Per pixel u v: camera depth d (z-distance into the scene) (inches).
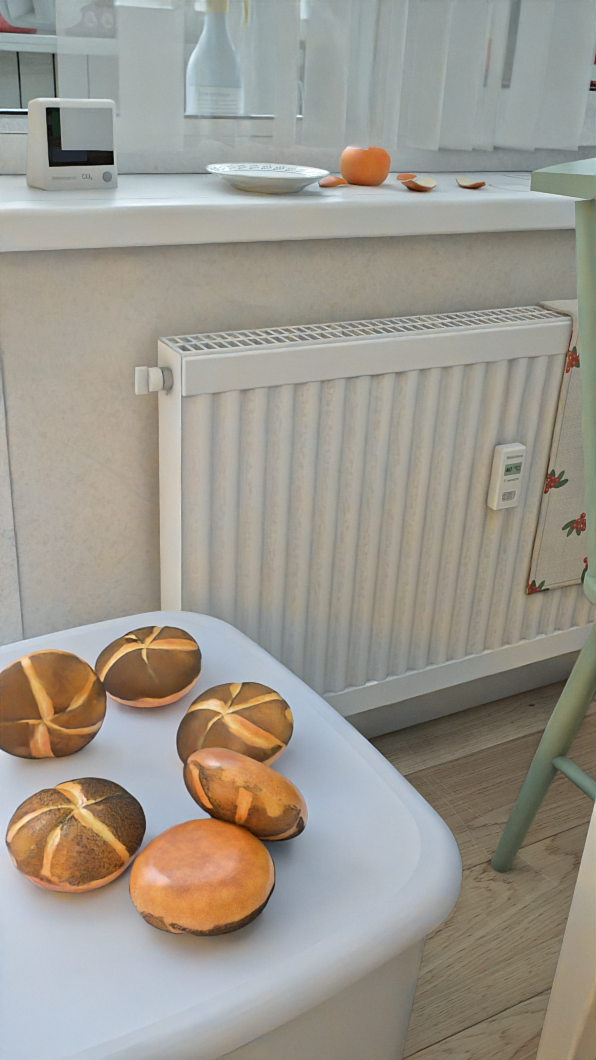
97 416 43.80
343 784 33.54
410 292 48.92
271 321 45.95
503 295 51.73
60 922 28.11
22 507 43.89
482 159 57.02
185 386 40.86
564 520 54.87
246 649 40.18
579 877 32.74
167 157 48.50
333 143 52.30
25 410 42.15
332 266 46.28
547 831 53.65
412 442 48.06
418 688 55.17
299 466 45.43
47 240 37.79
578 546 56.26
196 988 25.81
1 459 42.37
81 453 44.16
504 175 56.08
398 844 30.94
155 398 44.77
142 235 39.44
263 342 42.45
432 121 54.51
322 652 50.66
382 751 59.10
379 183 48.64
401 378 46.18
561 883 50.29
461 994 44.03
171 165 48.75
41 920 28.14
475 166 56.99
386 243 47.14
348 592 49.82
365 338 44.24
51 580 46.05
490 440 50.16
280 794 28.86
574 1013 34.18
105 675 36.97
